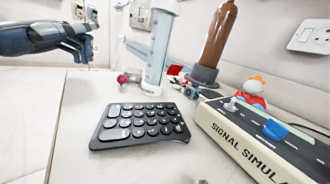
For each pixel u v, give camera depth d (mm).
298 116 358
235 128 139
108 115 157
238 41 493
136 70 312
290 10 366
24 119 1052
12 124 983
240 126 140
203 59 423
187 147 150
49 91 1499
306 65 349
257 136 129
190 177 116
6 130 926
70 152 111
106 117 156
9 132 918
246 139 128
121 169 108
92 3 2115
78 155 111
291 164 103
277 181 107
